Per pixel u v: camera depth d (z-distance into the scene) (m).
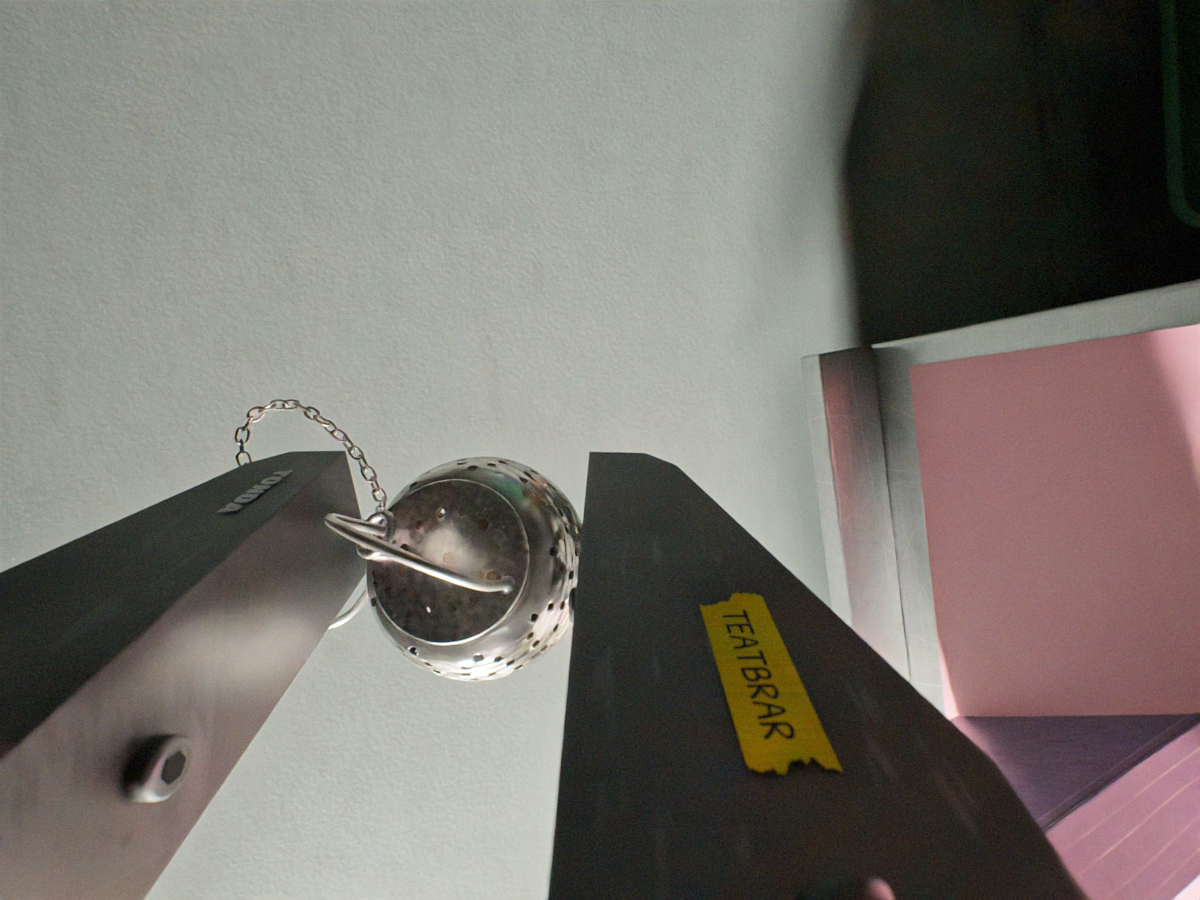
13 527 0.190
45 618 0.056
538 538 0.088
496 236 0.248
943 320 0.360
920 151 0.346
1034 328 0.219
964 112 0.360
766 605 0.057
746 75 0.295
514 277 0.252
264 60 0.212
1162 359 0.183
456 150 0.240
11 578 0.062
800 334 0.316
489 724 0.256
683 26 0.279
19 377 0.189
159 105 0.200
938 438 0.264
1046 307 0.401
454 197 0.240
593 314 0.267
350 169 0.225
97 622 0.055
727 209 0.294
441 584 0.084
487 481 0.091
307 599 0.082
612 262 0.270
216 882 0.217
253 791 0.221
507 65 0.247
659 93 0.276
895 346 0.279
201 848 0.215
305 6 0.216
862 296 0.333
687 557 0.064
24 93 0.186
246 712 0.069
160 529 0.071
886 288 0.340
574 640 0.052
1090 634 0.219
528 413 0.257
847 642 0.052
